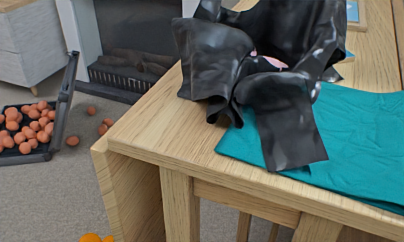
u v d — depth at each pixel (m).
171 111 0.392
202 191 0.408
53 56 1.739
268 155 0.320
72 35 1.653
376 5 0.699
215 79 0.352
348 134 0.351
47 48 1.689
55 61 1.761
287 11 0.418
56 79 1.912
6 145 1.351
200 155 0.331
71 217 1.150
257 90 0.356
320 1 0.435
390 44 0.542
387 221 0.270
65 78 1.297
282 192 0.298
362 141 0.341
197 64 0.371
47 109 1.534
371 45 0.539
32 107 1.546
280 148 0.321
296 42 0.441
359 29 0.581
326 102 0.399
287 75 0.345
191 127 0.367
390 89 0.431
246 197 0.382
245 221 0.914
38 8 1.579
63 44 1.785
